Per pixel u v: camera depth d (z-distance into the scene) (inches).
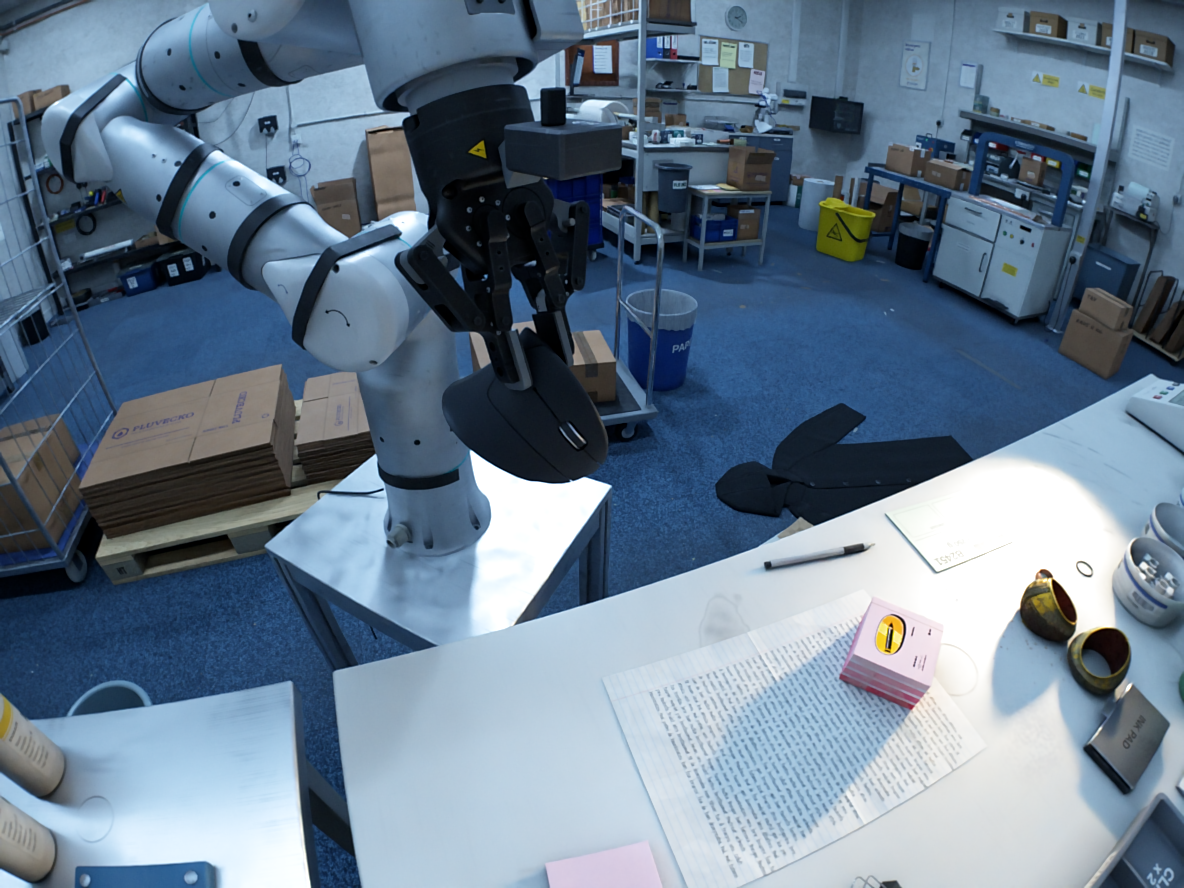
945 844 12.63
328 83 173.03
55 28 116.80
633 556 70.62
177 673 53.50
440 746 16.61
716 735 16.81
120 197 18.00
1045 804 12.76
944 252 150.63
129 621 58.66
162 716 16.31
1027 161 156.92
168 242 165.52
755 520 75.45
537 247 12.69
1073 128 147.53
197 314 146.91
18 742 11.67
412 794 15.17
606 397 88.90
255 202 18.54
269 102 168.54
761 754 16.12
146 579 64.79
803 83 234.75
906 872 12.19
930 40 192.95
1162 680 15.16
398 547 28.58
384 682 18.53
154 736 15.59
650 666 19.17
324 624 33.91
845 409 98.05
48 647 53.06
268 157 179.25
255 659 56.36
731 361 113.97
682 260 169.28
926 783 14.45
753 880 12.78
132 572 63.48
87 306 163.65
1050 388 106.37
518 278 13.85
